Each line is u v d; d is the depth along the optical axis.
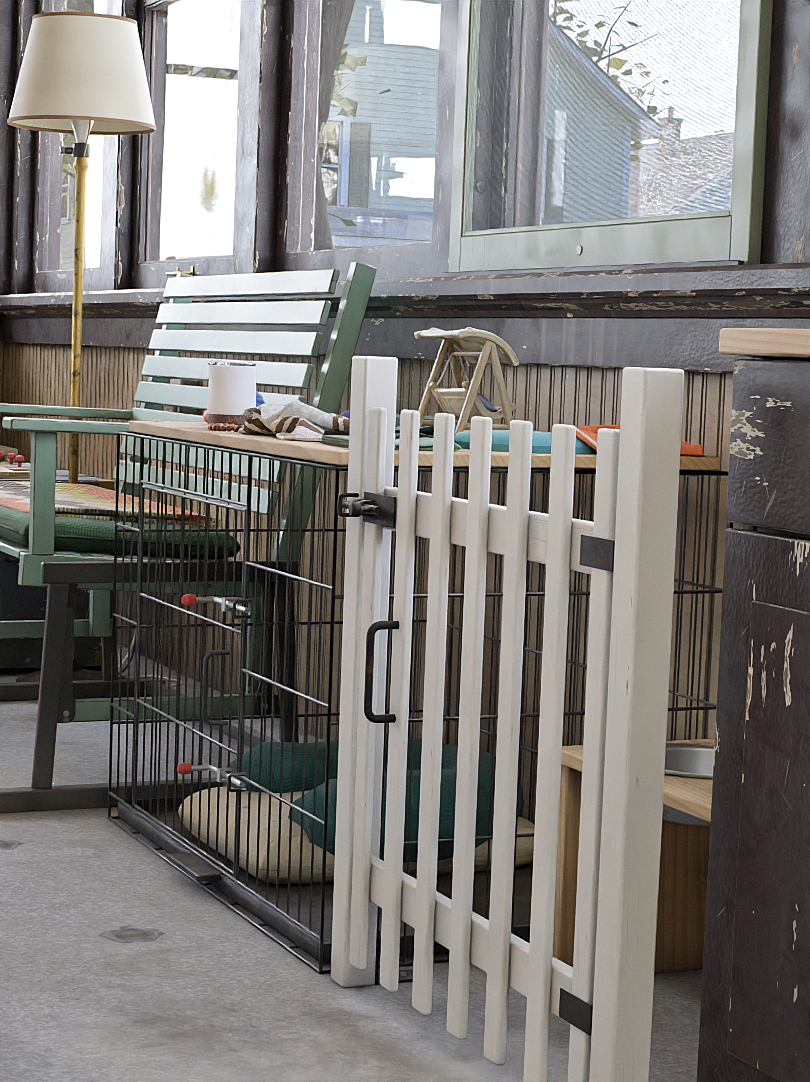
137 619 3.378
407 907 2.495
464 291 3.591
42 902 2.991
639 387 1.989
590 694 2.077
